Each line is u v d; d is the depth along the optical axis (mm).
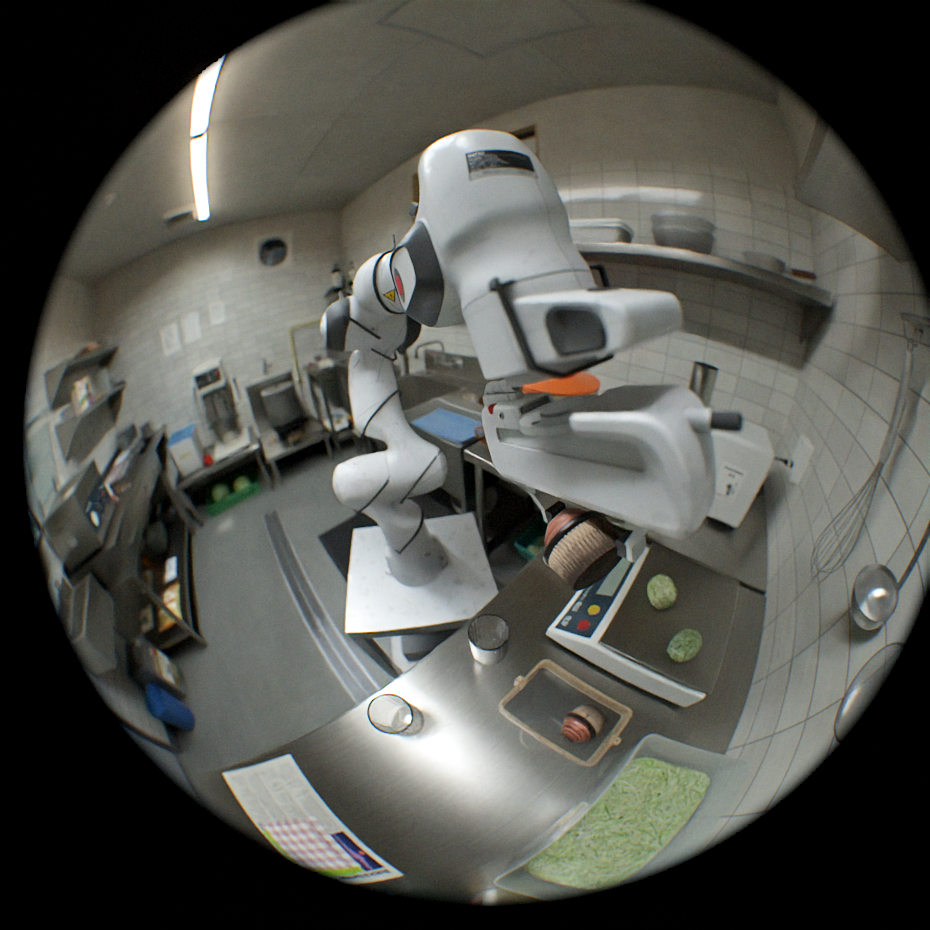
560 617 451
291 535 1667
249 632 970
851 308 201
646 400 127
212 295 1505
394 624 602
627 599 407
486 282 139
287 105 357
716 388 846
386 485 548
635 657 312
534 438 210
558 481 201
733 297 670
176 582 901
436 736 281
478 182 114
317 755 200
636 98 432
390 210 1631
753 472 524
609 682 350
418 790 185
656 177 632
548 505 257
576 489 187
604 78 396
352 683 892
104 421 764
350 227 2069
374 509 562
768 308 586
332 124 656
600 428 135
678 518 119
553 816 137
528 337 136
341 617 1199
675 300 115
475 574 750
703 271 629
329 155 970
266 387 2248
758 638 319
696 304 783
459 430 1155
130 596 544
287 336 2251
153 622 577
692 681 248
